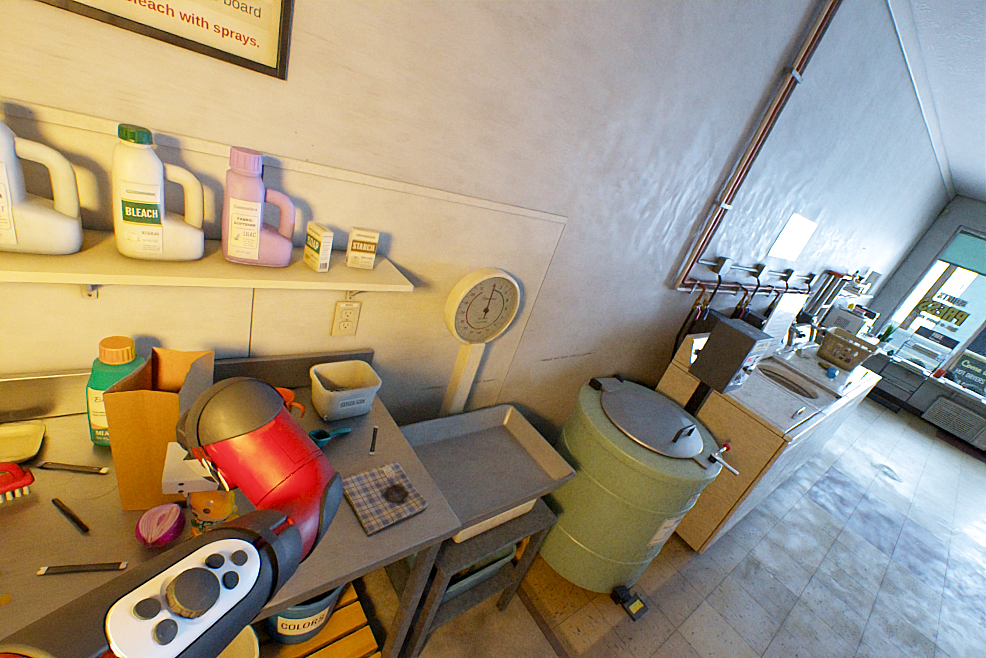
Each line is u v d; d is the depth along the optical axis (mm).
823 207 3148
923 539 3414
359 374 1289
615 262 1918
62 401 914
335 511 467
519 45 1120
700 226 2204
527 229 1488
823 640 2216
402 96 1016
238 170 804
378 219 1143
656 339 2627
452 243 1329
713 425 2312
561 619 1852
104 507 798
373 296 1261
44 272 656
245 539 346
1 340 820
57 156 660
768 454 2118
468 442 1588
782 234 2936
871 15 2101
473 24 1024
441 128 1114
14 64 658
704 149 1863
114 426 715
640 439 1694
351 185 1055
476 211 1319
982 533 3836
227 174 805
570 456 1838
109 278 706
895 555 3094
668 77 1503
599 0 1188
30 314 825
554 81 1239
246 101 848
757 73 1799
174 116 797
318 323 1201
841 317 5004
